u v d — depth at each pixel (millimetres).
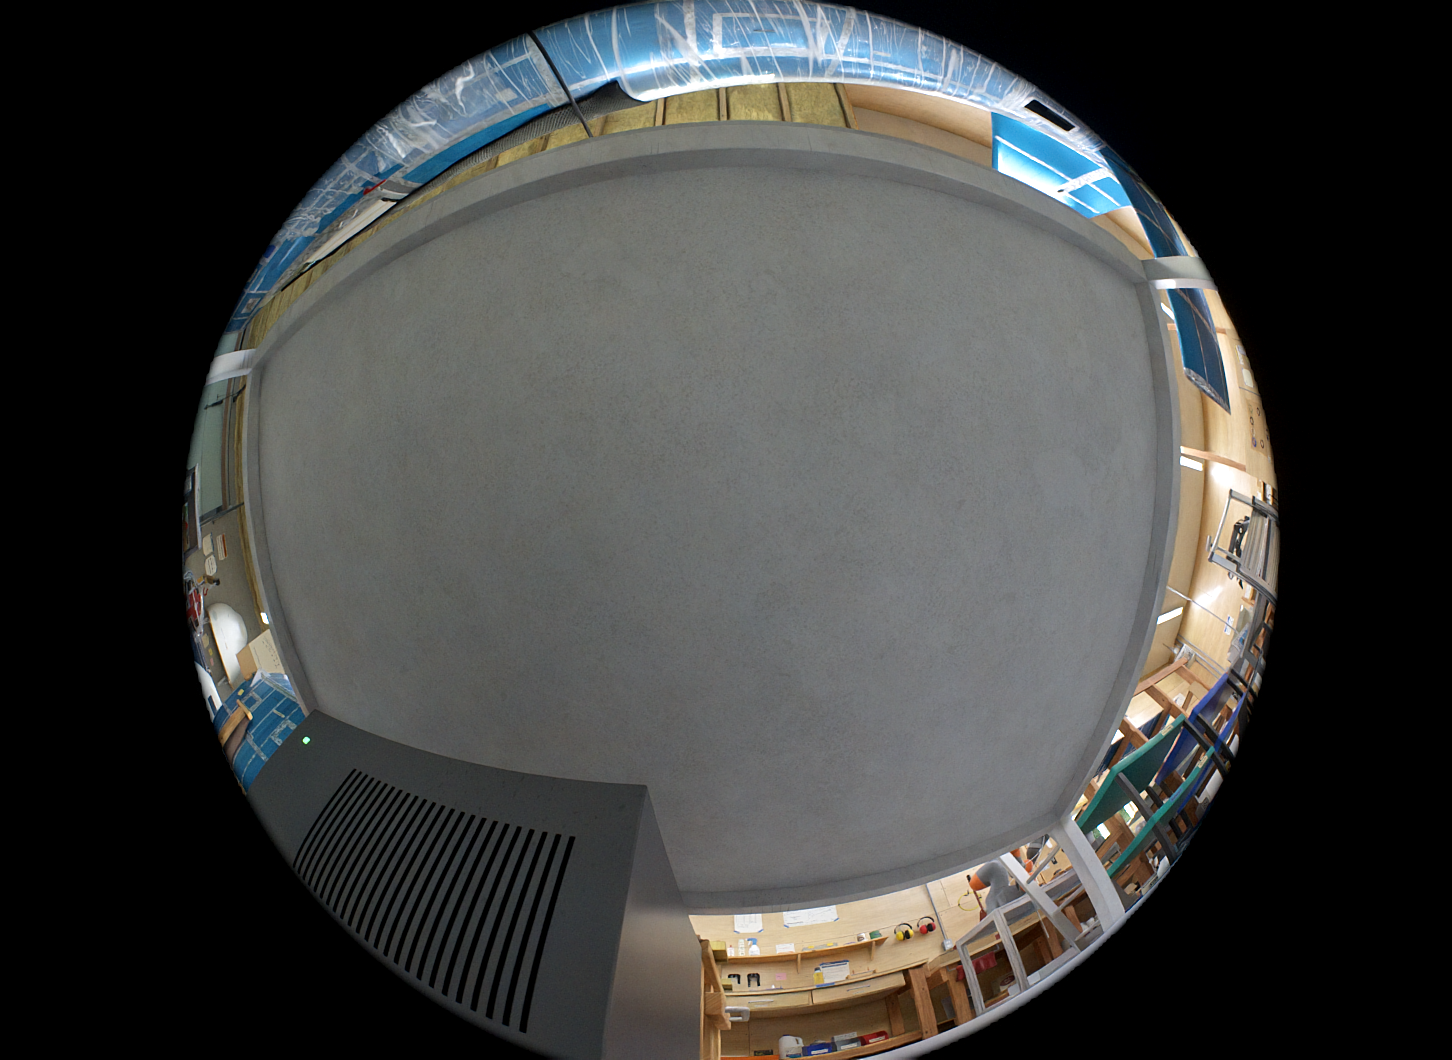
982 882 1454
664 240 379
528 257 376
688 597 483
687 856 616
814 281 394
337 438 418
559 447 438
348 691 536
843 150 305
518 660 505
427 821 192
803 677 512
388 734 558
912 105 2035
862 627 496
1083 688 547
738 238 380
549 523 459
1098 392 416
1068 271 367
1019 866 1172
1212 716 847
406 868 140
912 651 507
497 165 1612
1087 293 374
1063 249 356
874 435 439
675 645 498
